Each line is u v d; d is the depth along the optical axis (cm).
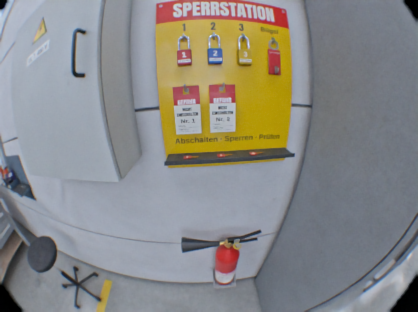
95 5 15.9
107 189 51.7
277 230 65.3
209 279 86.6
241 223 60.7
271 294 55.2
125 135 35.4
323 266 27.4
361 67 17.6
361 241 17.1
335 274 21.0
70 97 23.1
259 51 35.7
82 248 74.1
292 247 48.3
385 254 8.2
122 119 33.8
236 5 30.1
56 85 21.5
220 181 51.6
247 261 76.7
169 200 54.0
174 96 38.2
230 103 39.5
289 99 41.0
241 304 68.2
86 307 43.0
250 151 45.1
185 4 29.6
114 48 26.3
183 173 49.8
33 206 59.8
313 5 23.5
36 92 20.8
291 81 38.9
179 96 38.3
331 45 24.6
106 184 50.8
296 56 36.7
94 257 78.2
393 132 12.4
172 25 32.1
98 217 58.3
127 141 36.5
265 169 50.7
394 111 11.5
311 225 39.1
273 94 40.4
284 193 55.7
